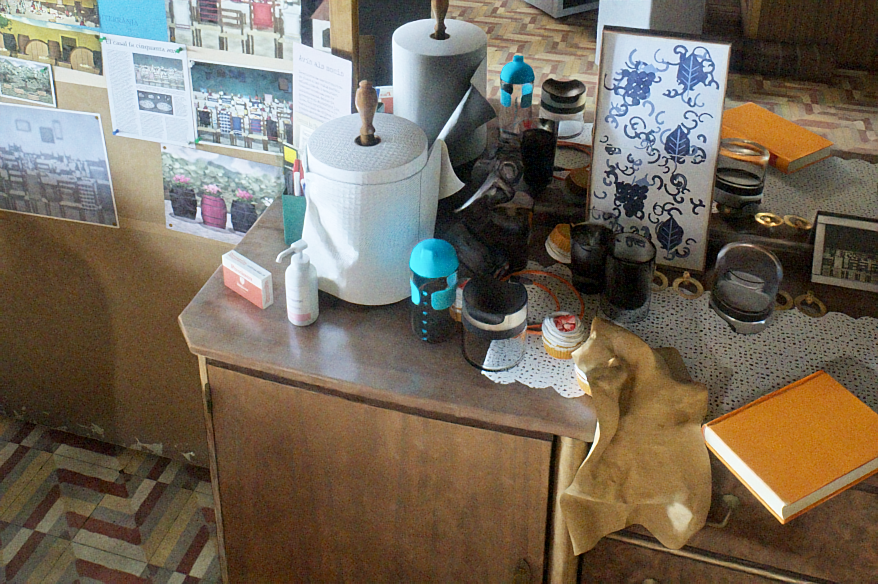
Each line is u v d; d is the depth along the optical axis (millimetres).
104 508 2222
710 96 1541
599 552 1426
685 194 1582
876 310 1515
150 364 2260
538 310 1506
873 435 1232
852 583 1315
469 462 1380
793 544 1320
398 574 1503
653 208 1601
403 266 1501
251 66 1875
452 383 1357
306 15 1796
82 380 2350
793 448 1211
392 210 1451
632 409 1298
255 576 1613
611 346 1346
